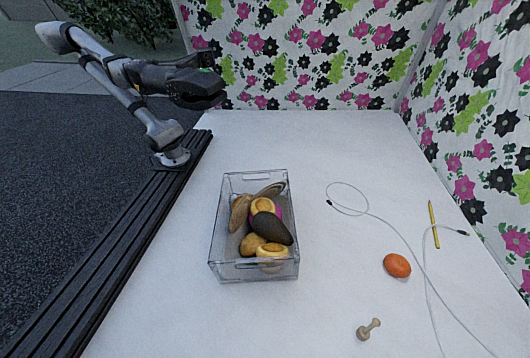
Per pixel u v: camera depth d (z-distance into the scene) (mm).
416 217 594
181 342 426
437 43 766
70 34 566
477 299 453
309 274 499
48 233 1621
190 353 413
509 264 477
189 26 902
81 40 565
